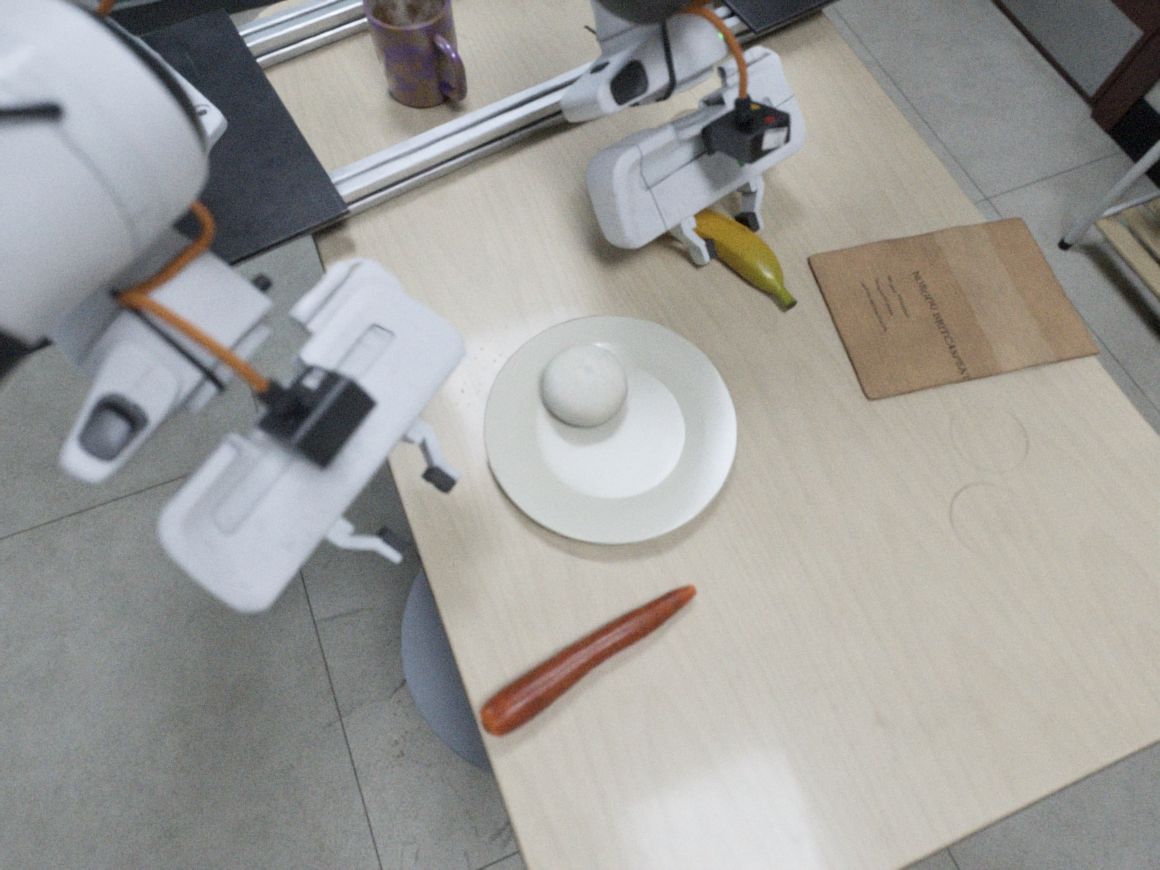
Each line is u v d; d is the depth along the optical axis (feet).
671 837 1.564
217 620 4.096
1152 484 1.904
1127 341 4.911
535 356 1.978
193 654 4.021
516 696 1.589
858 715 1.668
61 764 3.795
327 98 2.407
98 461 1.149
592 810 1.583
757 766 1.623
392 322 1.419
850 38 6.044
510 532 1.830
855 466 1.913
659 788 1.602
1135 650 1.735
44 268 0.870
